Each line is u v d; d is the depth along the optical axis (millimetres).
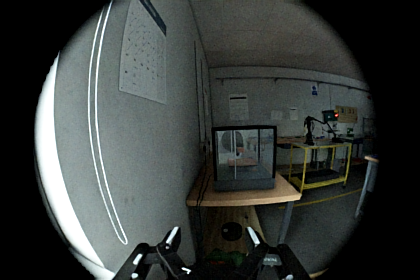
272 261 89
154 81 442
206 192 862
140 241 300
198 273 72
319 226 1127
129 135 317
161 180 487
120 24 225
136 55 317
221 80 2848
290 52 1920
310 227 1166
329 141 1898
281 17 1085
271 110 2812
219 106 2942
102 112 224
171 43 592
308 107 2676
